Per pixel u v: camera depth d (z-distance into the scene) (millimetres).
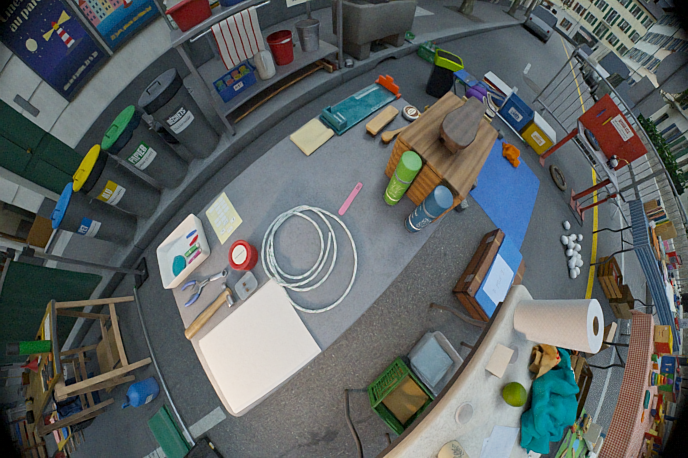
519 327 348
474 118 340
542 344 318
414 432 318
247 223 493
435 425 302
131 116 666
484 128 404
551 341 242
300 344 387
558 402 200
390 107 589
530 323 312
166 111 811
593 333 150
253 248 449
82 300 623
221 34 708
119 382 625
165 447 603
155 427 651
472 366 358
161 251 438
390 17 1417
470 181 344
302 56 1448
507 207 1258
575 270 975
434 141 380
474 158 366
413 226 436
